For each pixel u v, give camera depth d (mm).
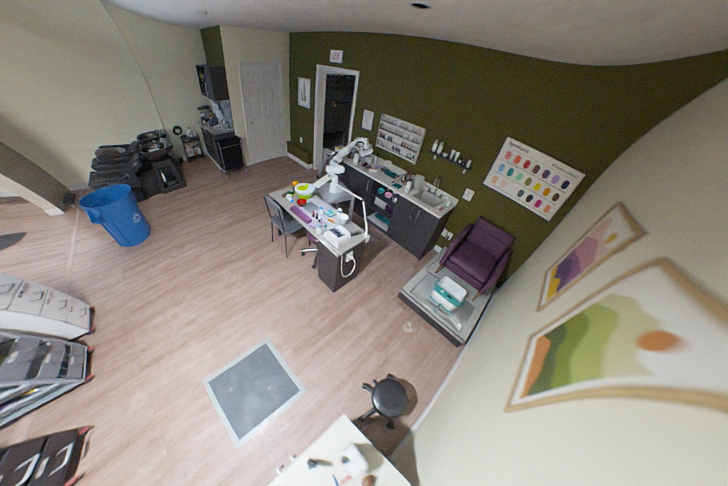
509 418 767
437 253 3454
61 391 1391
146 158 3084
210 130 3908
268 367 1936
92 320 1849
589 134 1536
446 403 1539
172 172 3675
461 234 2626
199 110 4123
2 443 1298
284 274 2761
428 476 901
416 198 2854
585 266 1010
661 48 1073
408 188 2884
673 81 1221
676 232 648
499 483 569
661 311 514
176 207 3408
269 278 2682
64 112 2886
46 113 2814
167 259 2618
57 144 2995
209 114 4159
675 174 843
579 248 1213
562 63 1465
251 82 3735
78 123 3012
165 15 2439
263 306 2396
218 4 1627
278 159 5175
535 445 563
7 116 2700
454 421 1183
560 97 1572
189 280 2460
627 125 1370
